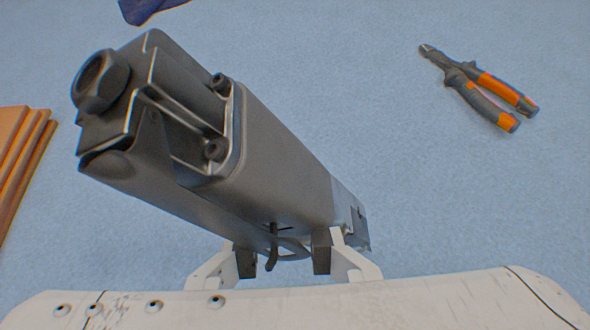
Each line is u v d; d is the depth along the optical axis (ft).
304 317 0.311
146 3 1.818
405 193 1.159
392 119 1.326
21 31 1.904
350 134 1.302
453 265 1.019
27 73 1.668
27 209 1.227
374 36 1.588
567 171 1.150
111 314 0.313
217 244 1.111
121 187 0.267
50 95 1.554
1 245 1.148
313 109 1.378
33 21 1.948
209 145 0.294
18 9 2.066
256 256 0.507
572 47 1.494
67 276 1.079
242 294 0.343
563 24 1.589
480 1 1.705
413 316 0.305
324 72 1.482
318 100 1.401
